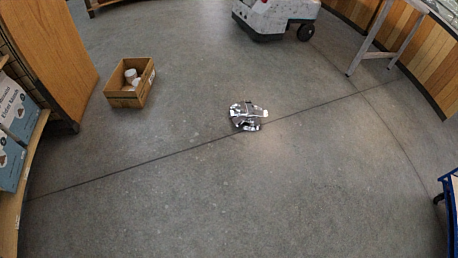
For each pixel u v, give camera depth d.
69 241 0.508
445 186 0.551
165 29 1.341
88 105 0.877
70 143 0.743
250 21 1.185
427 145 0.897
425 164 0.805
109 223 0.581
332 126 0.903
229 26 1.407
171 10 1.584
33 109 0.510
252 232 0.615
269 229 0.623
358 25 1.706
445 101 0.986
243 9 1.204
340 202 0.683
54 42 0.546
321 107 0.971
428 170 0.781
